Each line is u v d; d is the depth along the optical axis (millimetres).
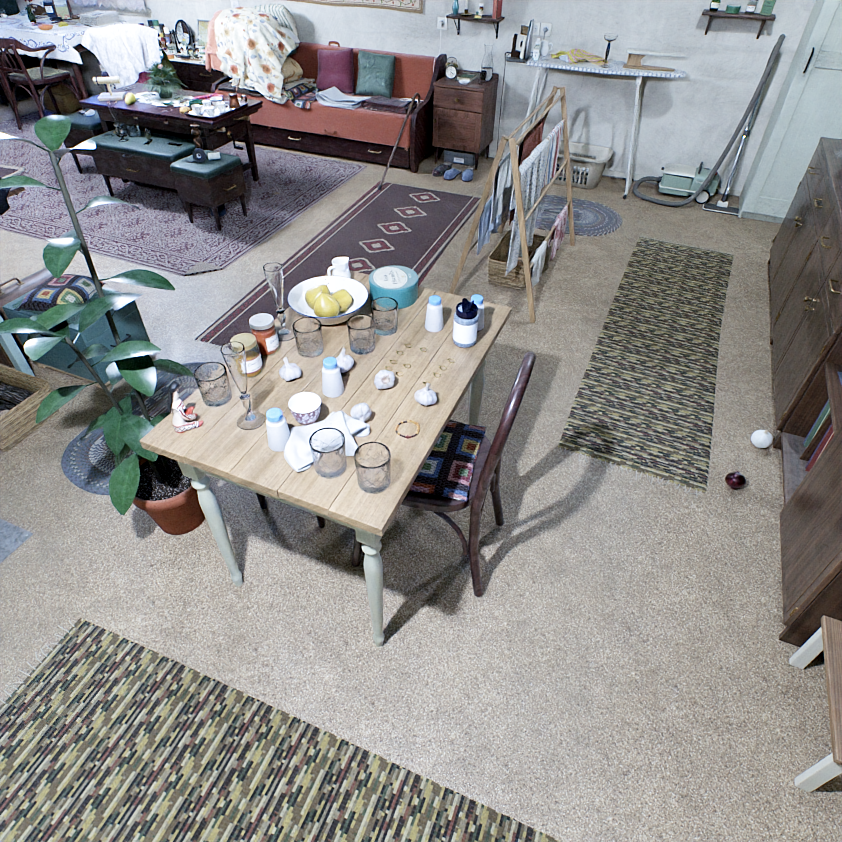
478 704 1746
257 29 4720
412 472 1427
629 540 2191
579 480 2409
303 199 4486
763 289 3580
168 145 4112
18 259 3736
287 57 5126
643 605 1994
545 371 2947
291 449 1436
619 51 4386
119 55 4921
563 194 4641
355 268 3697
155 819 1518
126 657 1832
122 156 4105
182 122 4049
